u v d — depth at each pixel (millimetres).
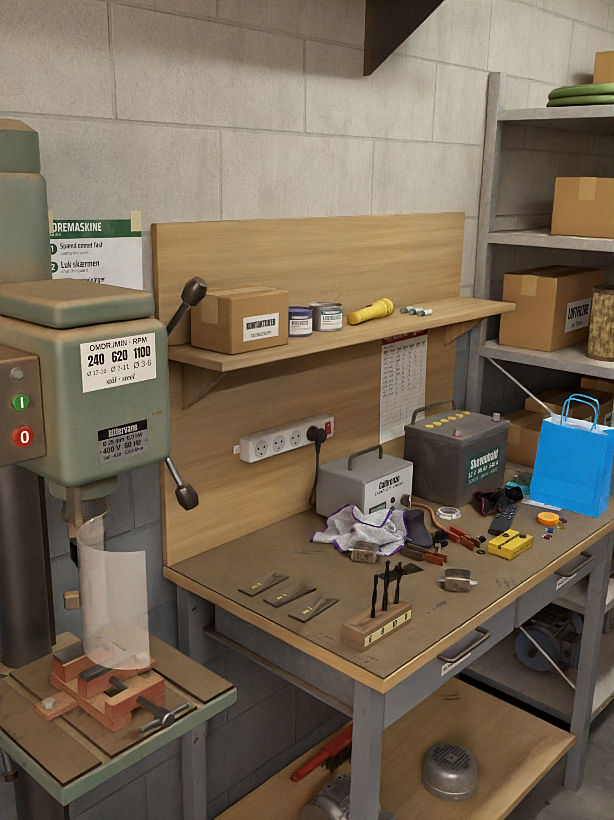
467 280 2447
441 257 2286
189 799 1916
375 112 1989
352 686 1535
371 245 2048
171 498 1725
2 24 1292
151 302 1061
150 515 1718
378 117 2001
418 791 2120
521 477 2251
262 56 1694
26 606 1315
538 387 2938
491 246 2434
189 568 1753
